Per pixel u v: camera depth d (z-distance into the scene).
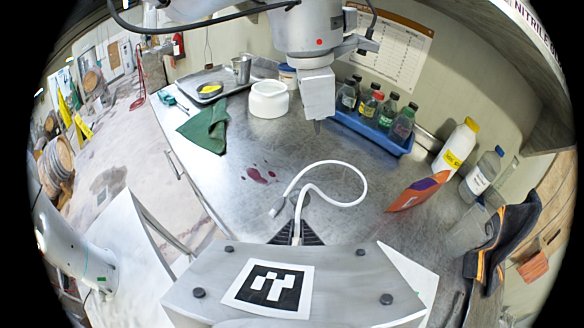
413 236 0.258
